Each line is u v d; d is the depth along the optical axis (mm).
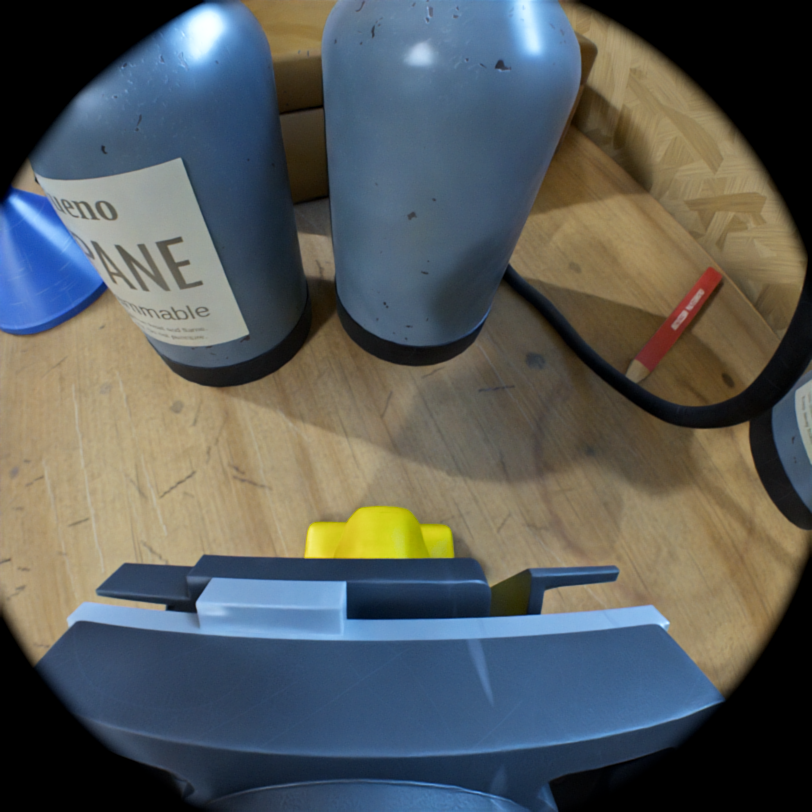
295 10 238
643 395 189
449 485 203
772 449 207
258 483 196
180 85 93
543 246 290
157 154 103
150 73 86
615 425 226
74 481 188
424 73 100
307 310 227
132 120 92
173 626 56
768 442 211
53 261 214
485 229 150
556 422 224
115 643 50
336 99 123
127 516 183
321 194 289
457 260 161
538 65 100
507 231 158
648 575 188
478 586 63
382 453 208
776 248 251
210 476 195
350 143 131
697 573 189
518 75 100
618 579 186
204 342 181
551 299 266
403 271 168
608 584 185
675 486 211
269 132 130
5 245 194
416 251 157
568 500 203
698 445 224
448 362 236
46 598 161
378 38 99
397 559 69
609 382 214
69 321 231
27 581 163
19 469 187
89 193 106
